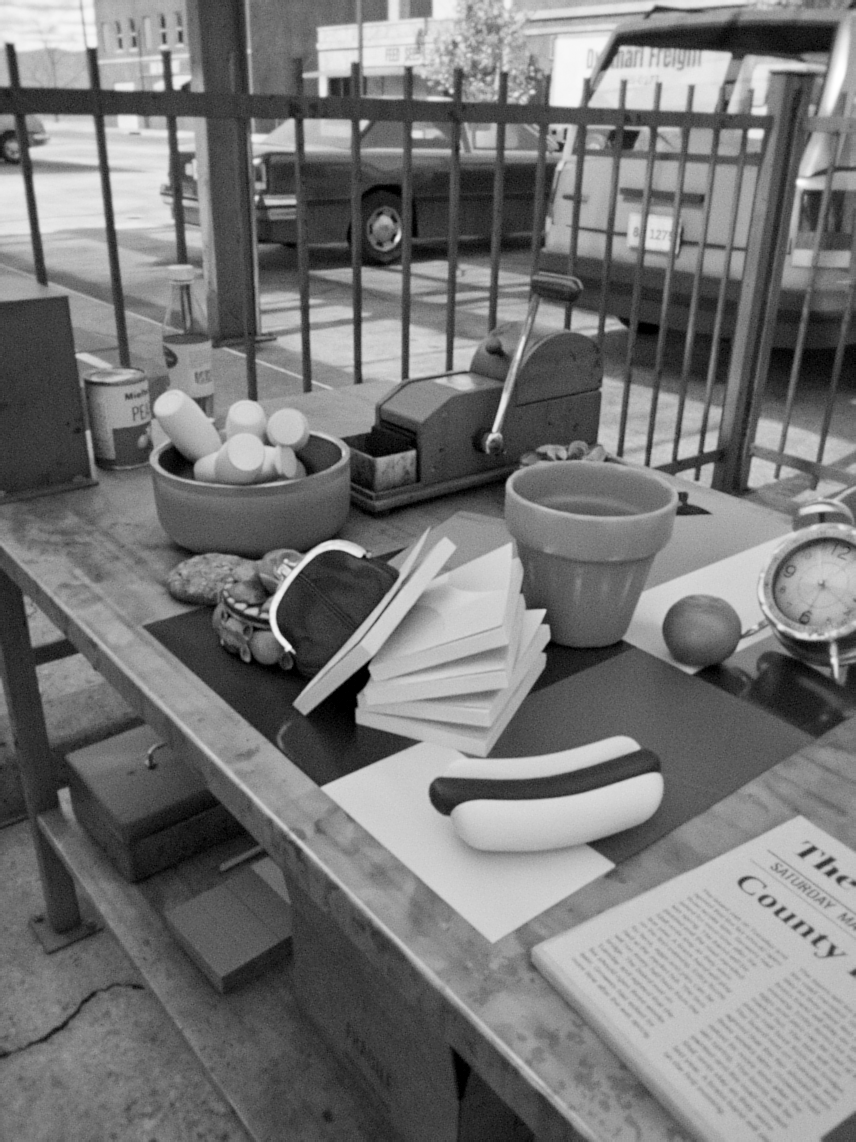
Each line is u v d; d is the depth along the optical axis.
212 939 1.183
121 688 0.800
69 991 1.447
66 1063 1.336
